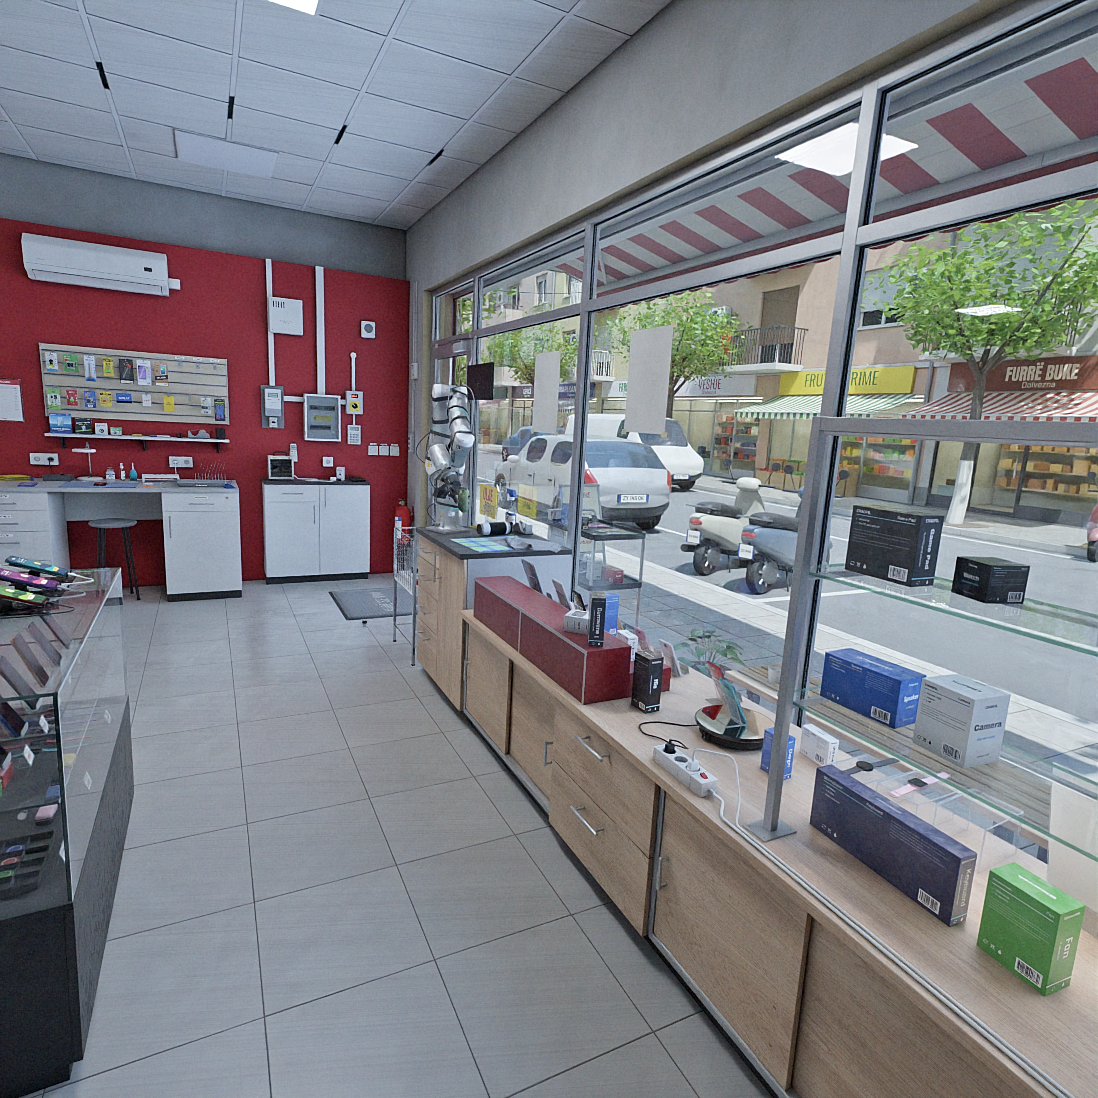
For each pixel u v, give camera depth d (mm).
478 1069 1658
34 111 4141
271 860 2361
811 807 1654
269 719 3408
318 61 3307
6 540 4704
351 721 3430
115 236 5162
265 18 2979
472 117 3802
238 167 4814
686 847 1822
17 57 3494
